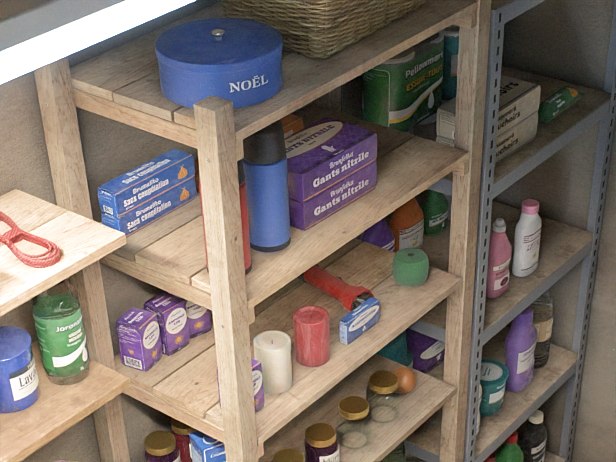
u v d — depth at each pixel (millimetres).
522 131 2824
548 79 3158
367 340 2579
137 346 2476
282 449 2630
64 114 2151
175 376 2496
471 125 2547
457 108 2547
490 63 2514
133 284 2537
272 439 2815
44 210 2122
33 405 2207
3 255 2004
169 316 2502
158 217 2378
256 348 2391
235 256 2063
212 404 2419
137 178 2318
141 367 2507
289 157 2314
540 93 3091
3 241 2026
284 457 2609
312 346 2476
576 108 3015
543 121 2913
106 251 2031
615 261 3342
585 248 3277
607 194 3252
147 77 2133
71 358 2215
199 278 2207
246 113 2005
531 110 2821
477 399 3069
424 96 2892
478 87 2504
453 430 3042
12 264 1981
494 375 3298
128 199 2295
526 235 3076
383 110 2833
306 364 2506
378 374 2832
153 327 2484
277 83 2054
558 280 3496
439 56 2877
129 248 2298
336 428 2848
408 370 2919
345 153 2334
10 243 2009
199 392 2451
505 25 3190
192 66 1975
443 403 2925
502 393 3318
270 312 2673
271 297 2721
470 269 2776
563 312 3542
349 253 2862
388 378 2819
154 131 2066
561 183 3326
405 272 2711
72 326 2182
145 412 2724
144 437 2755
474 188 2649
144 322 2463
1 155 2139
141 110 2063
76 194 2244
